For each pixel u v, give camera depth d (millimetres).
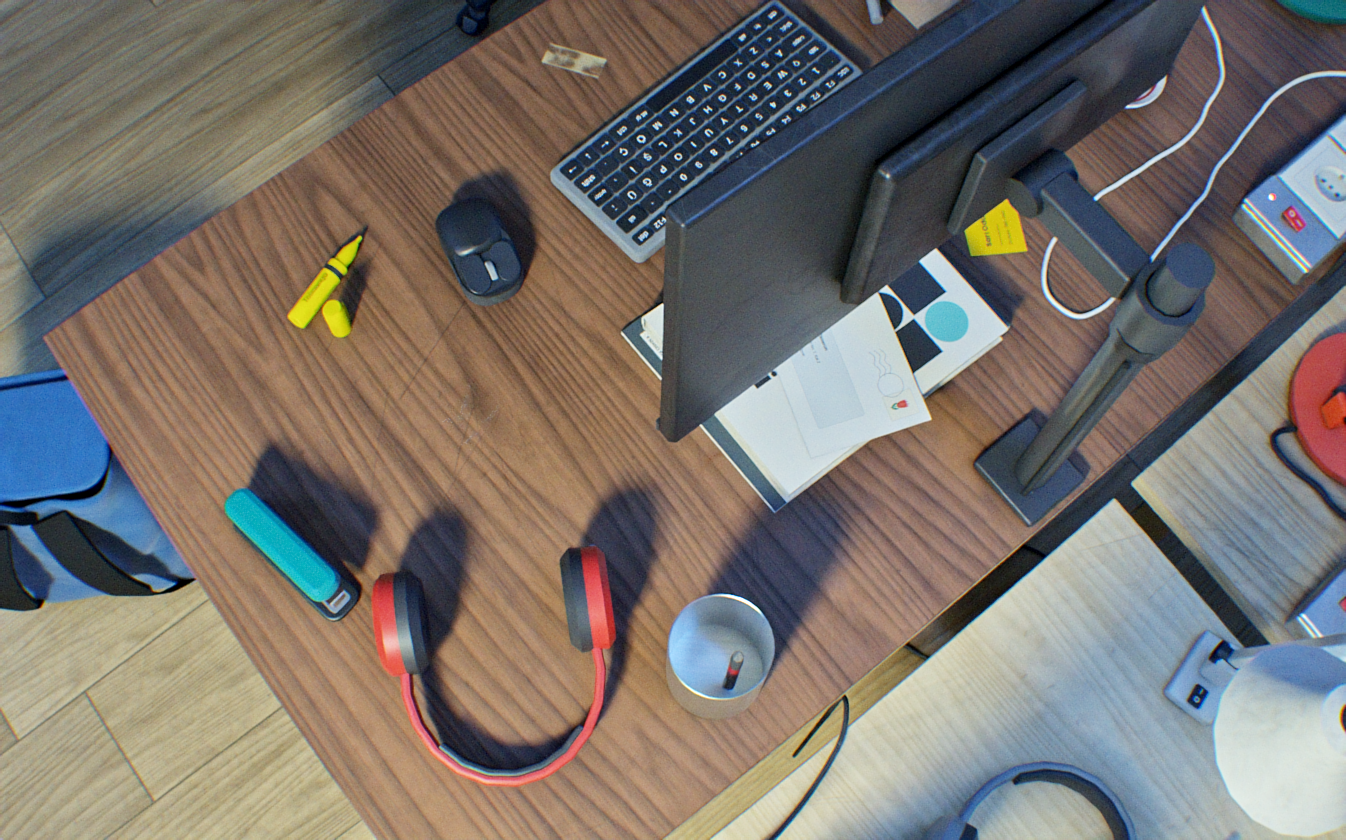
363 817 1081
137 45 2212
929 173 829
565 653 1131
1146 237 1276
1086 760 1126
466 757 1100
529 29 1342
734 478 1186
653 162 1272
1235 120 1327
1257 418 1215
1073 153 1306
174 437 1189
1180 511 1183
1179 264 816
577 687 1122
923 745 1130
